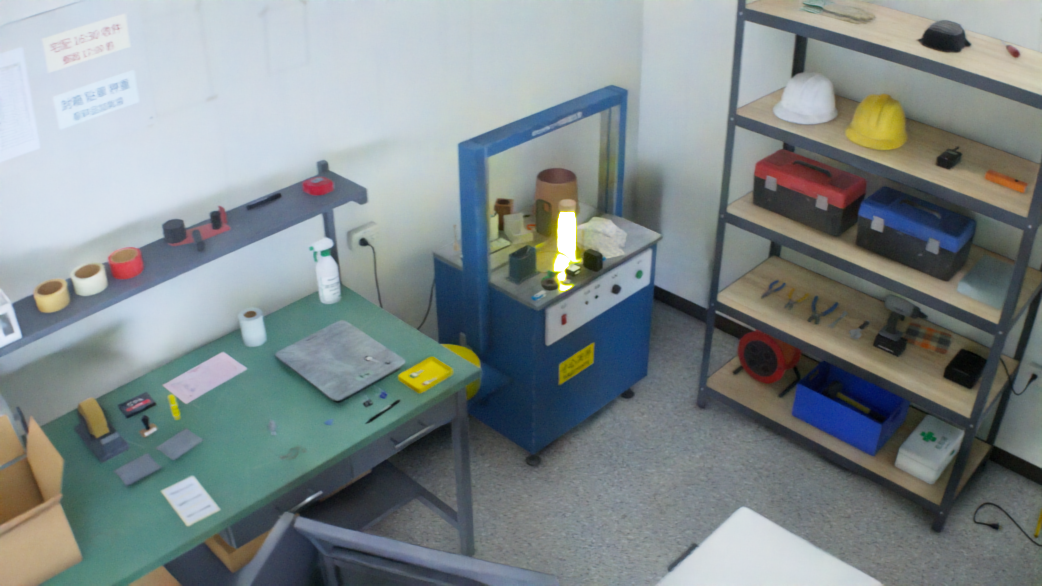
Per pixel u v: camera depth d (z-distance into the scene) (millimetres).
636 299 3874
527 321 3439
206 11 2702
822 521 3539
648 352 4110
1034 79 2707
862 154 3150
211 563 3116
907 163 3096
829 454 3723
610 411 4133
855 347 3571
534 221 3902
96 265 2541
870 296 3880
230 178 2994
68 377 2791
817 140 3245
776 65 3863
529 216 3934
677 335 4619
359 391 2863
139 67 2599
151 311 2947
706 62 4111
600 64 4154
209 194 2956
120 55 2539
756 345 3976
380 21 3200
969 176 3020
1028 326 3393
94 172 2624
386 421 2758
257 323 3039
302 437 2693
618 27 4150
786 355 3969
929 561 3329
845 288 3934
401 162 3519
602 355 3841
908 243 3259
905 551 3381
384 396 2848
